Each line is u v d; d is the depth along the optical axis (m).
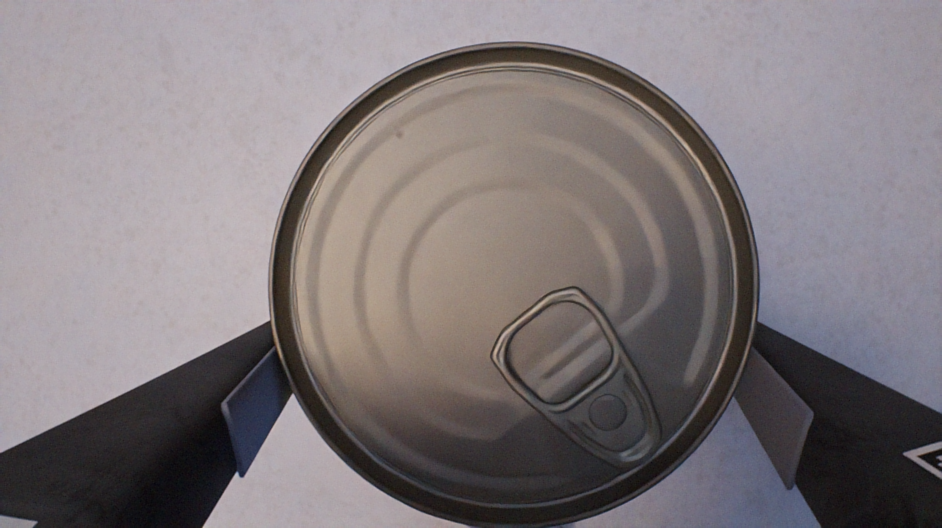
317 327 0.115
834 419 0.081
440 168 0.111
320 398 0.116
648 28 0.196
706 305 0.109
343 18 0.204
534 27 0.199
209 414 0.089
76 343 0.220
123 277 0.217
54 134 0.215
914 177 0.193
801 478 0.087
